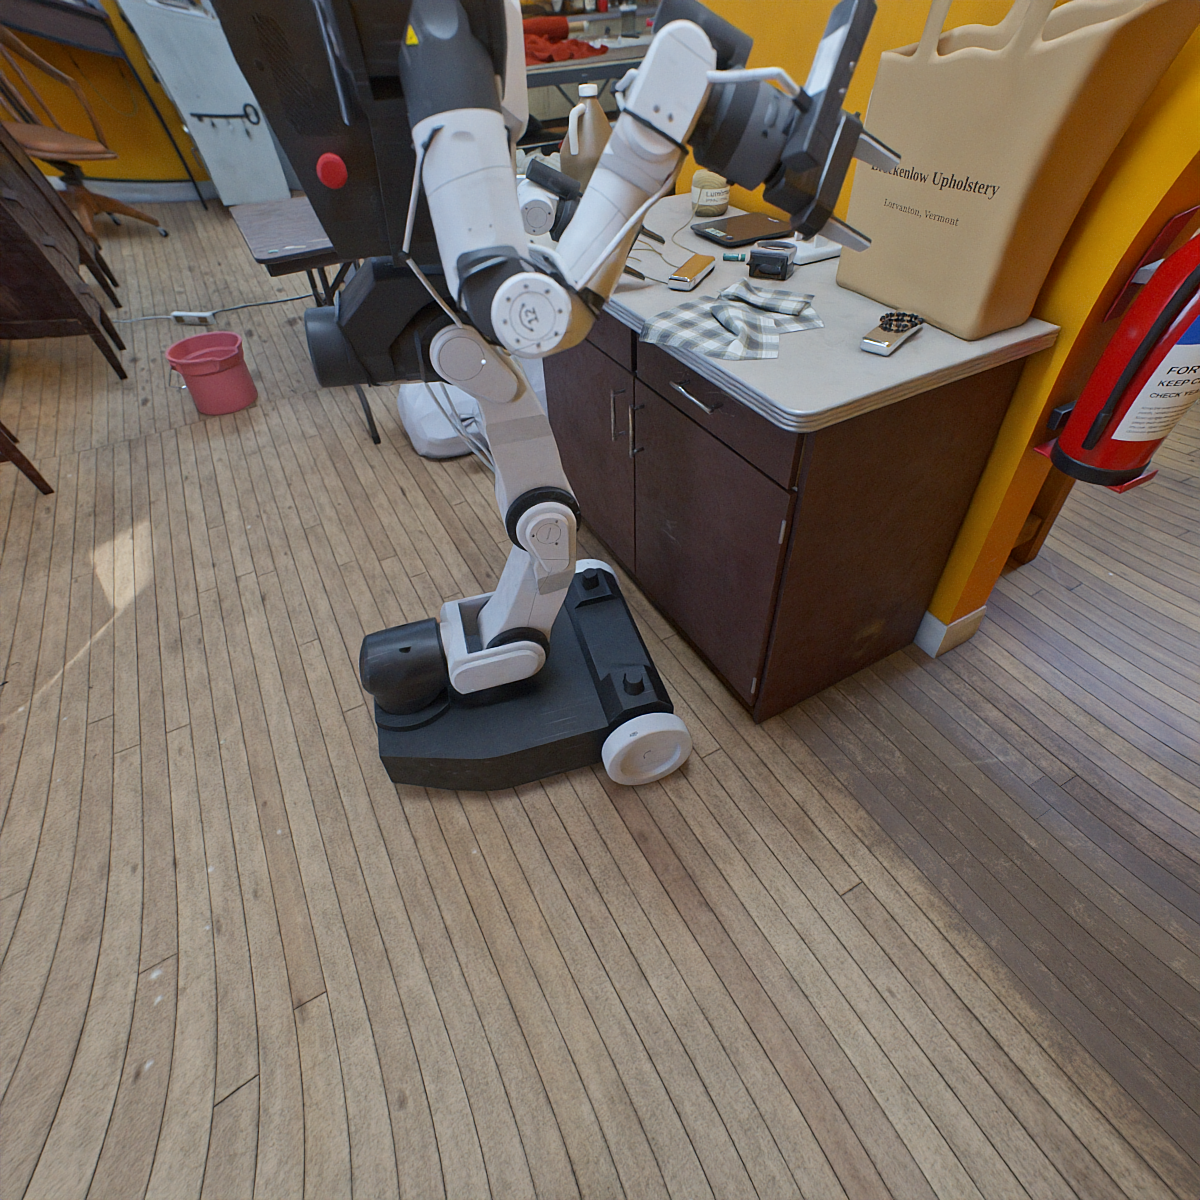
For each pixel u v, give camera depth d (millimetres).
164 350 3416
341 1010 1213
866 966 1233
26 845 1484
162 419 2877
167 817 1506
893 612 1623
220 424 2821
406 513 2309
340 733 1657
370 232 826
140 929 1336
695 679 1735
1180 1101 1134
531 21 5531
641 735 1387
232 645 1887
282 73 716
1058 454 1278
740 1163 1048
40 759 1638
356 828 1473
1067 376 1242
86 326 3004
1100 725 1588
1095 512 2173
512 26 726
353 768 1583
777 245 1423
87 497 2460
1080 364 1238
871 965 1234
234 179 5045
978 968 1224
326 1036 1186
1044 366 1238
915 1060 1131
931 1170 1052
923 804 1462
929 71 1052
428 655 1385
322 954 1284
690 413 1351
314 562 2136
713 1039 1159
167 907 1362
